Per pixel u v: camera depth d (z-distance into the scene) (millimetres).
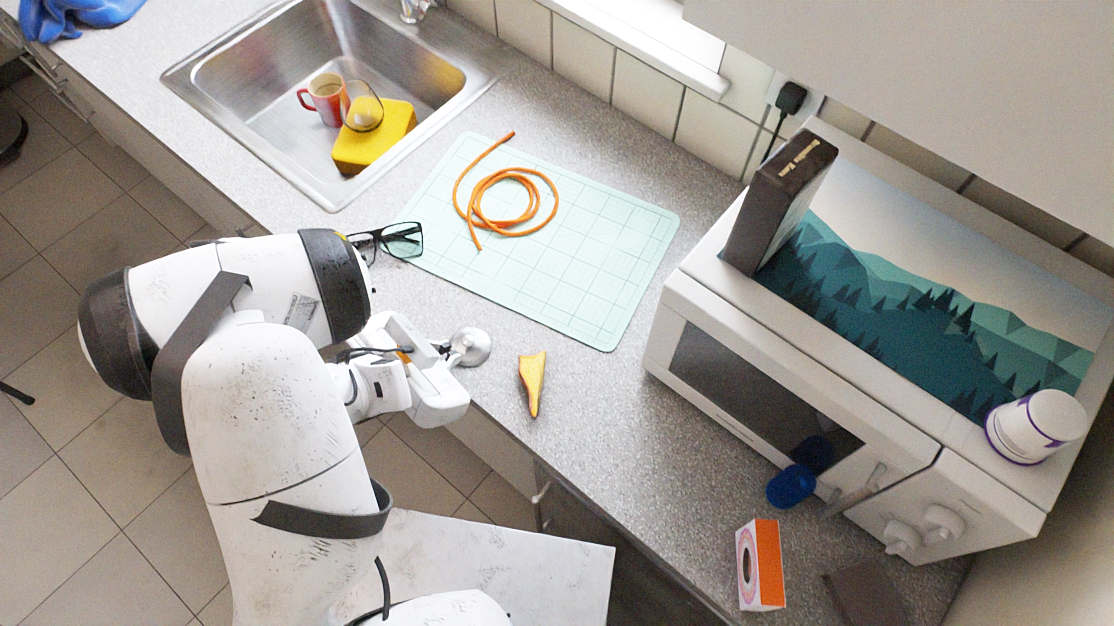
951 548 777
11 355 2028
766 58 571
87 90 1755
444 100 1448
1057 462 686
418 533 894
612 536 1030
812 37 529
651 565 985
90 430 1918
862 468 784
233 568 454
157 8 1416
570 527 1257
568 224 1149
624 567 1166
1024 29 425
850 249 806
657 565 960
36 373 2000
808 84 562
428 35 1373
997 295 776
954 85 480
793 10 523
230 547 449
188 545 1769
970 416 707
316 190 1185
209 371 435
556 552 883
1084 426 631
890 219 827
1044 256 804
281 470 439
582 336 1048
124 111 1289
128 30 1383
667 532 912
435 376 932
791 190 641
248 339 449
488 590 861
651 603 1256
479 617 507
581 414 992
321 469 454
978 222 827
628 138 1246
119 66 1334
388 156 1222
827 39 521
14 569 1741
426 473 1860
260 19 1396
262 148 1231
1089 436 840
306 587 448
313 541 449
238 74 1412
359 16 1447
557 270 1105
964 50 459
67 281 2152
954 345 746
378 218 1159
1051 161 473
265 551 441
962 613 831
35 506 1817
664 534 911
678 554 899
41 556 1756
